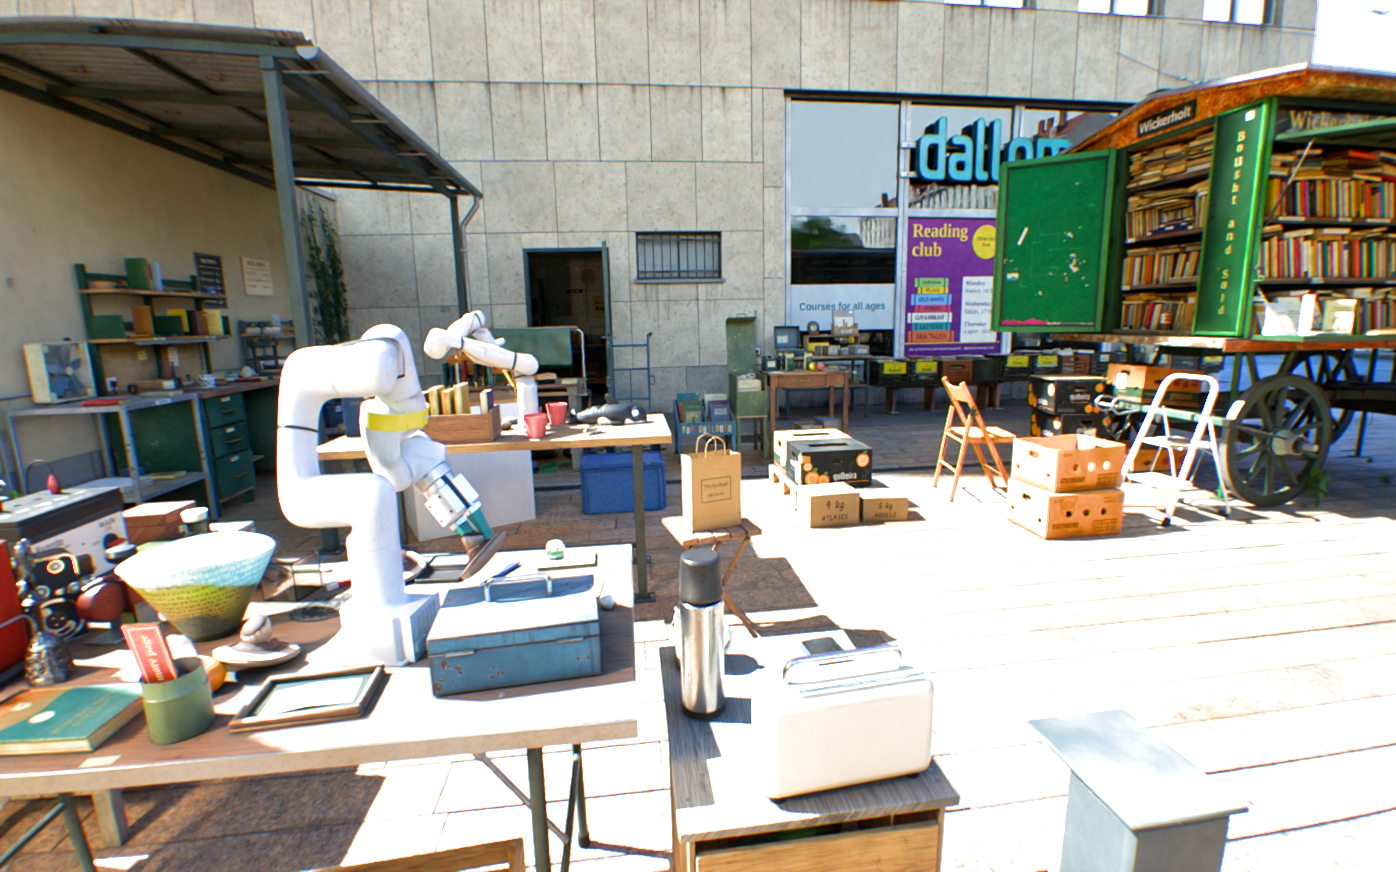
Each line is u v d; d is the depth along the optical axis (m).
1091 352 8.965
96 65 3.641
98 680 0.970
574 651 0.948
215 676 0.922
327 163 5.827
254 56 3.249
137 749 0.807
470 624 0.938
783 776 0.847
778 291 8.905
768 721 0.833
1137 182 4.667
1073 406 4.870
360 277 8.123
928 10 8.491
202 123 4.811
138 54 3.385
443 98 7.882
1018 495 3.939
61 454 3.938
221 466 4.480
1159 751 0.574
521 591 1.051
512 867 1.366
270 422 5.503
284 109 3.340
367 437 1.125
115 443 4.291
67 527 1.614
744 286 8.827
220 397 4.499
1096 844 0.540
